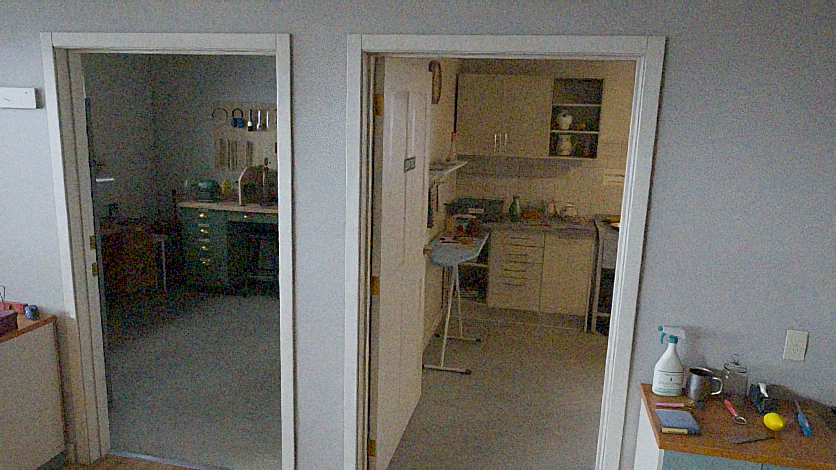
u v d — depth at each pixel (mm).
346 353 2649
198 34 2515
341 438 2752
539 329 5253
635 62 5252
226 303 5668
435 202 4271
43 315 2928
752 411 2193
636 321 2364
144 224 5449
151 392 3885
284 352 2715
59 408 3025
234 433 3432
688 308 2313
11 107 2774
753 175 2175
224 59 6060
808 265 2193
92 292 3000
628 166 2321
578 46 2207
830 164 2116
